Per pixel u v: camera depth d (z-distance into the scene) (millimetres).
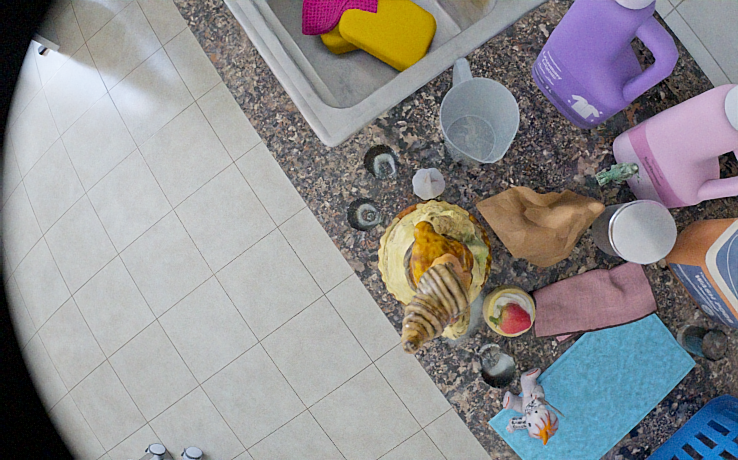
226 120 1530
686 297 611
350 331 1483
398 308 604
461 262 325
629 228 510
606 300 596
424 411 1467
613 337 601
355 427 1460
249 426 1453
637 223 506
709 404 595
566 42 483
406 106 625
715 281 506
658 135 491
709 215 620
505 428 590
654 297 608
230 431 1451
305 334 1480
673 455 552
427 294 258
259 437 1451
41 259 1482
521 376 586
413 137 622
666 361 599
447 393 597
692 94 593
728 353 605
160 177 1512
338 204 614
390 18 779
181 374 1462
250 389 1463
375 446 1456
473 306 606
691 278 562
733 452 464
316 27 801
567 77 531
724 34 491
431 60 628
